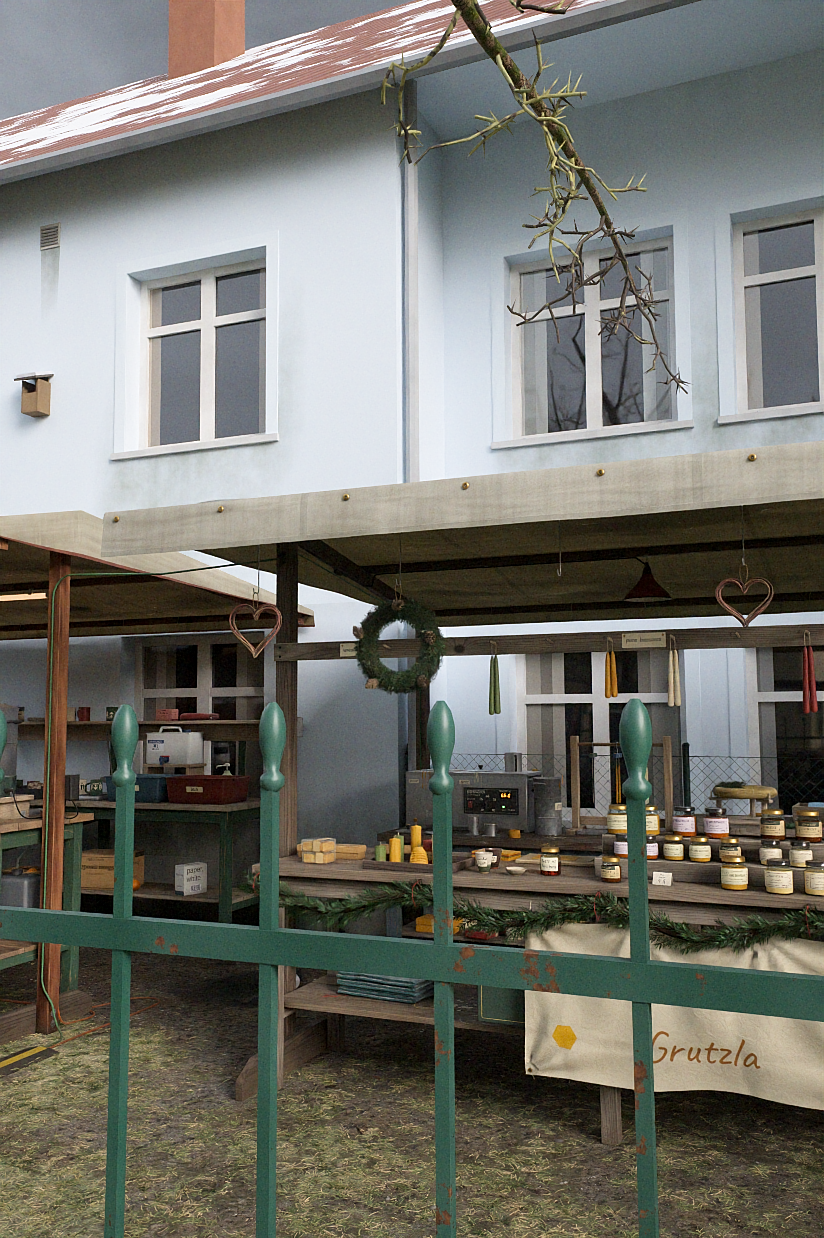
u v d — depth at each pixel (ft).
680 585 17.712
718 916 10.842
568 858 12.918
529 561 16.595
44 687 25.052
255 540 11.754
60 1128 11.632
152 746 22.070
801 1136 11.315
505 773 18.669
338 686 21.987
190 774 21.720
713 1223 9.405
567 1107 12.113
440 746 3.308
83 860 21.471
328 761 21.938
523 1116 11.847
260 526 11.756
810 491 9.468
